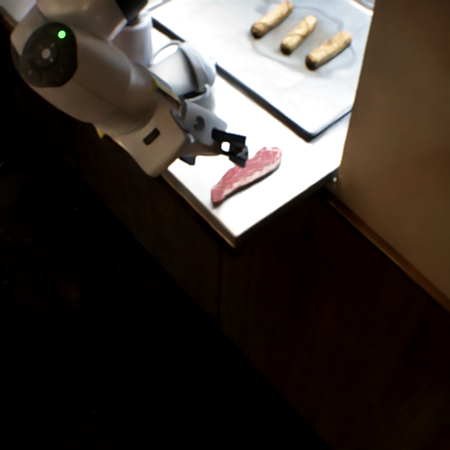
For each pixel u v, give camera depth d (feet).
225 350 6.406
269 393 6.083
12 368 6.339
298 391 5.525
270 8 4.290
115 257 7.049
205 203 3.445
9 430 5.794
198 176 3.539
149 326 6.620
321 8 4.302
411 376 3.972
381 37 2.808
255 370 6.048
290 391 5.667
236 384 6.299
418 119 2.896
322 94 3.864
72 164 7.192
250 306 5.371
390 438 4.632
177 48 3.770
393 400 4.308
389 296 3.721
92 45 2.319
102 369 6.360
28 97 7.223
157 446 5.954
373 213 3.526
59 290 6.823
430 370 3.770
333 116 3.769
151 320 6.656
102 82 2.361
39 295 6.786
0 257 7.026
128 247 7.119
